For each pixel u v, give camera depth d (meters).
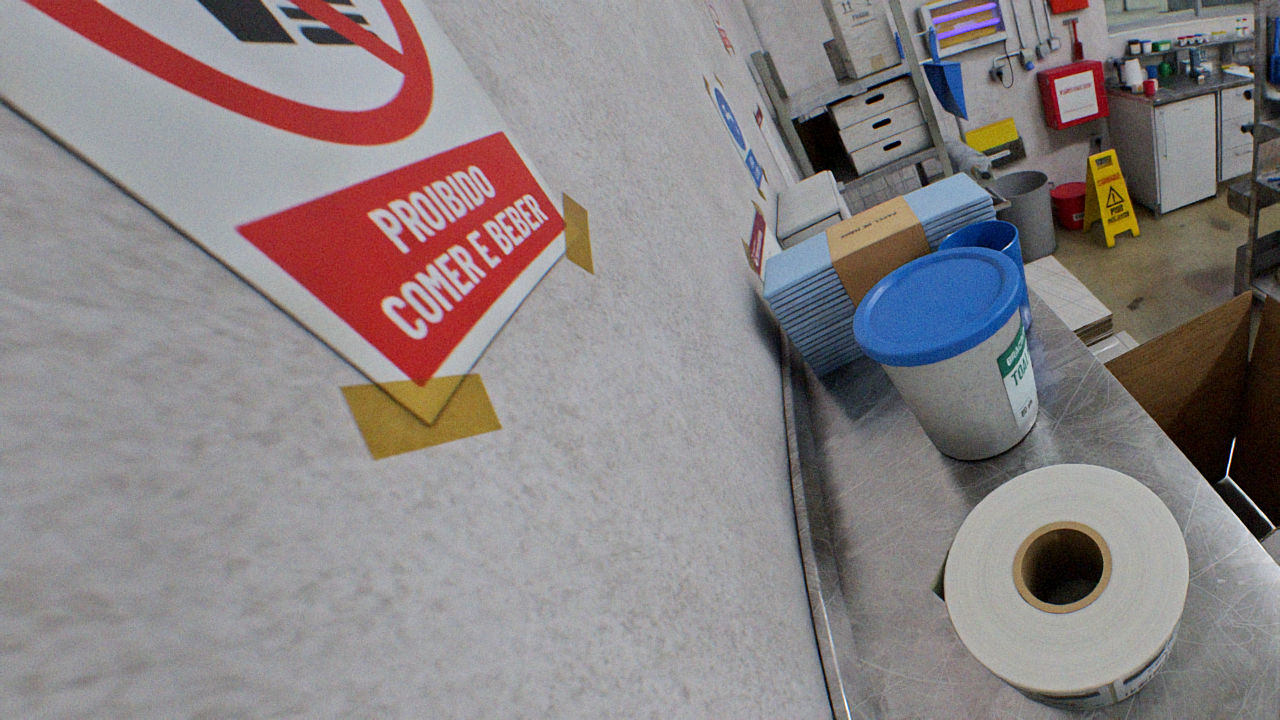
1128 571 0.216
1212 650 0.242
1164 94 2.726
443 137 0.097
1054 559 0.262
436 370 0.084
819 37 2.185
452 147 0.101
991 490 0.347
